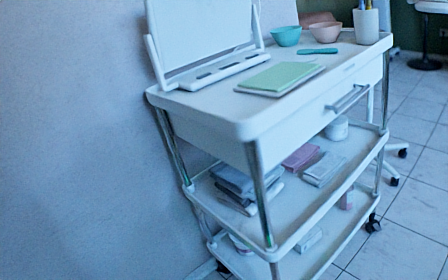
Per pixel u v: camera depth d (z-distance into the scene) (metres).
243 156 0.462
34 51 0.500
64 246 0.652
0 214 0.525
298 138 0.486
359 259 0.908
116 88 0.647
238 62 0.649
